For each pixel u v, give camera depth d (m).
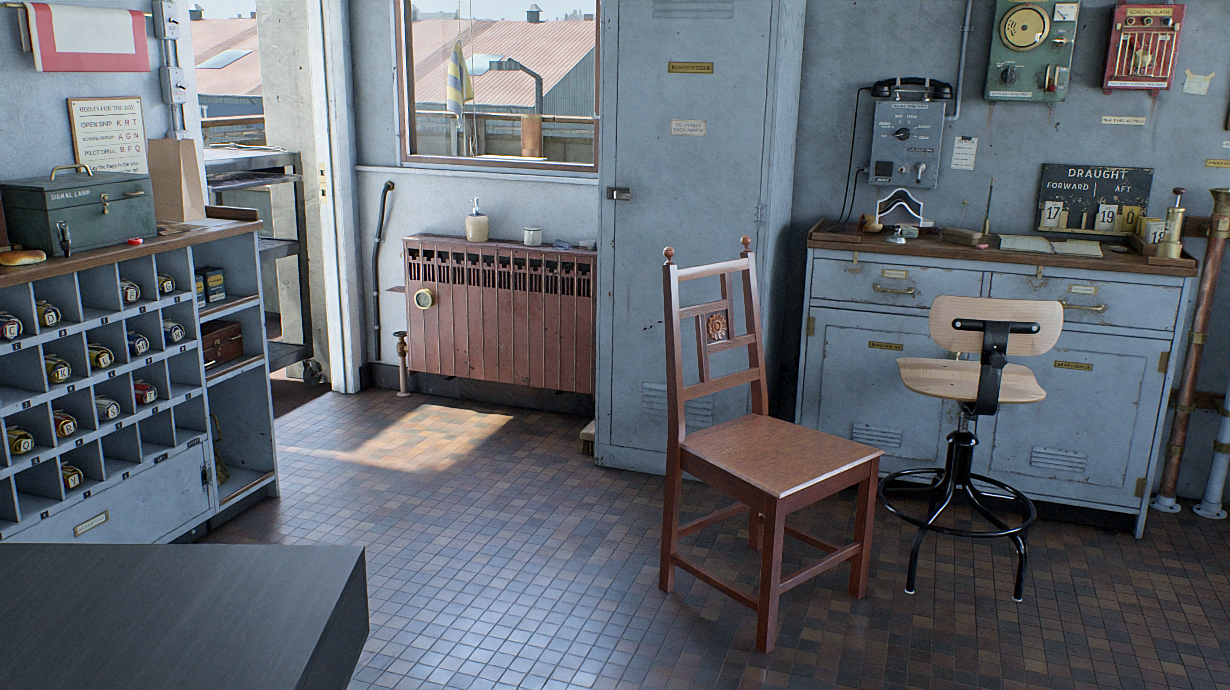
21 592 1.248
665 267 2.540
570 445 3.745
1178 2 3.019
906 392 3.193
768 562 2.371
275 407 4.086
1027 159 3.276
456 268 3.931
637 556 2.908
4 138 2.563
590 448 3.649
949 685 2.326
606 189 3.268
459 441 3.761
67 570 1.303
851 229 3.370
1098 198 3.223
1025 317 2.503
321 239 4.213
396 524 3.077
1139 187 3.175
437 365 4.084
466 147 6.407
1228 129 3.054
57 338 2.354
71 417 2.446
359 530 3.032
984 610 2.655
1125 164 3.185
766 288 3.201
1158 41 2.951
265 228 5.216
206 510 2.930
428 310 4.027
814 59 3.413
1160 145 3.138
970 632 2.549
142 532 2.686
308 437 3.770
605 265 3.342
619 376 3.437
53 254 2.383
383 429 3.868
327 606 1.230
